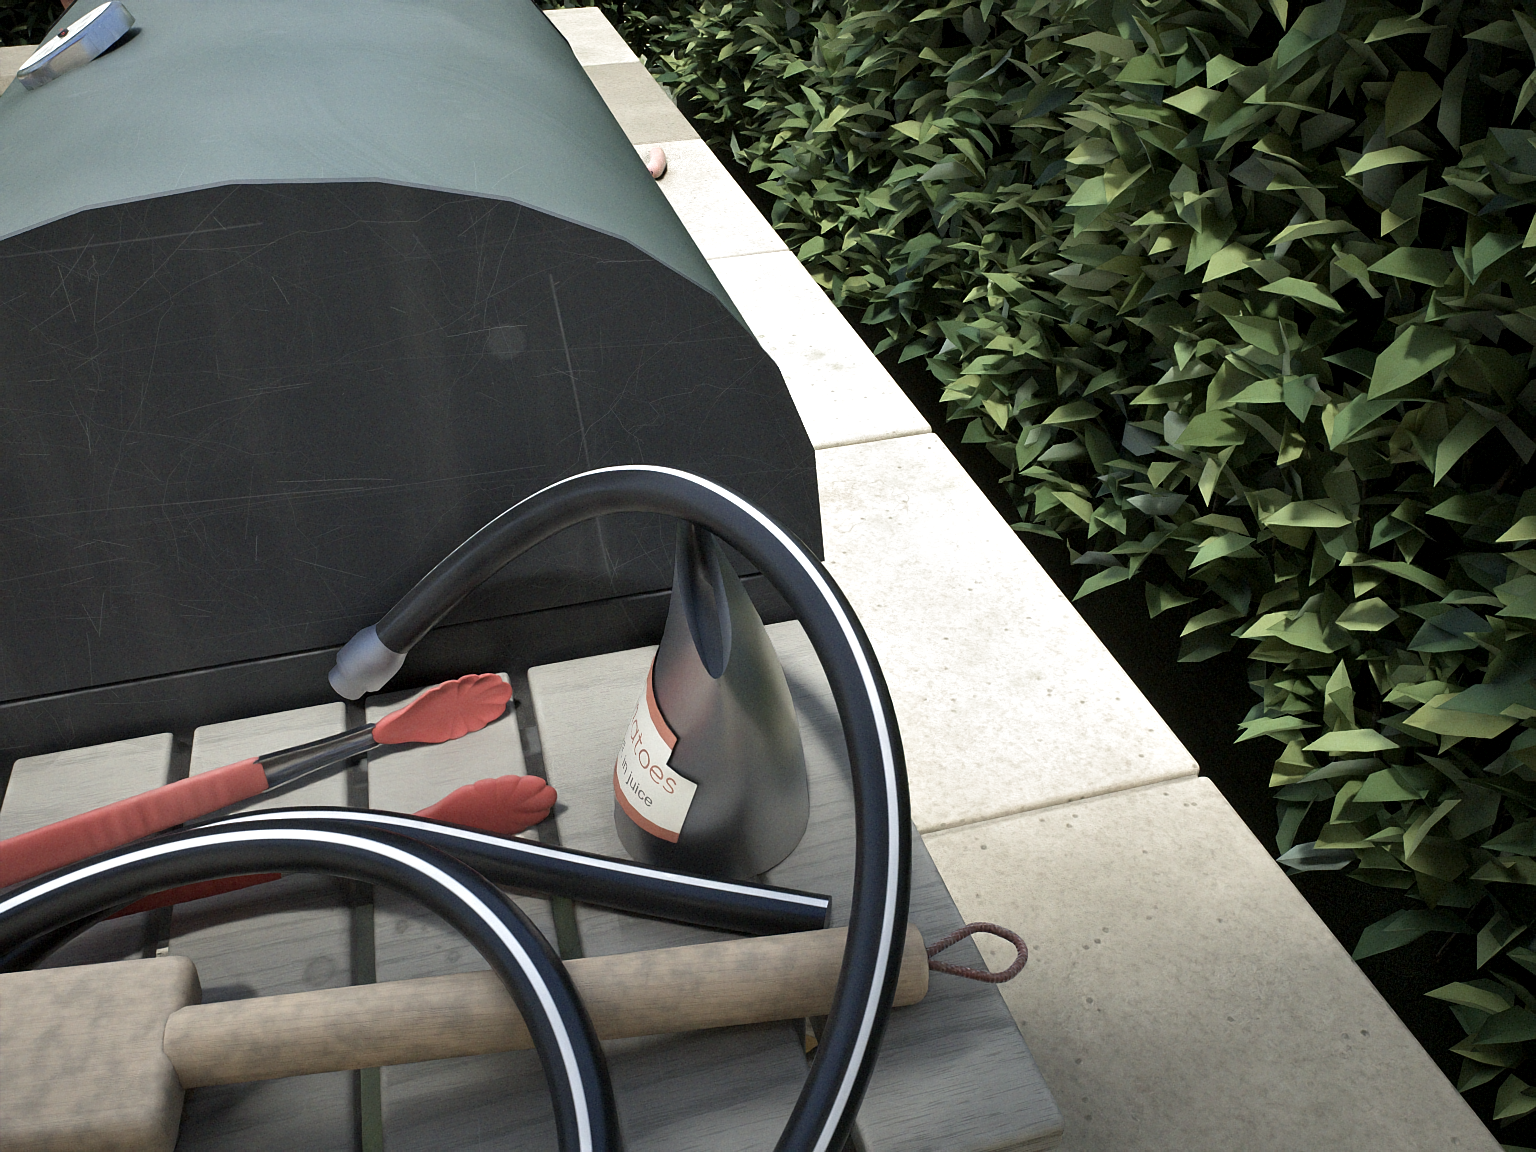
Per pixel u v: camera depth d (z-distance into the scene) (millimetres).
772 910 441
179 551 507
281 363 477
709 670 445
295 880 478
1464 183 886
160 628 523
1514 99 1012
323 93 544
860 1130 395
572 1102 363
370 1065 387
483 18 761
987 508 1283
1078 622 1131
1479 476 1110
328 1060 380
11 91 700
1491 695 931
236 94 537
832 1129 367
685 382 525
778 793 457
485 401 507
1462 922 1083
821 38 2193
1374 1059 778
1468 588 1042
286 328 470
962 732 1018
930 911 462
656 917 461
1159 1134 740
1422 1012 1299
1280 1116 748
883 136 2014
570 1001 377
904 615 1142
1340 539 1121
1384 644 1153
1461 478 1075
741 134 3107
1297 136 1106
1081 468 1841
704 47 2738
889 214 2048
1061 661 1087
